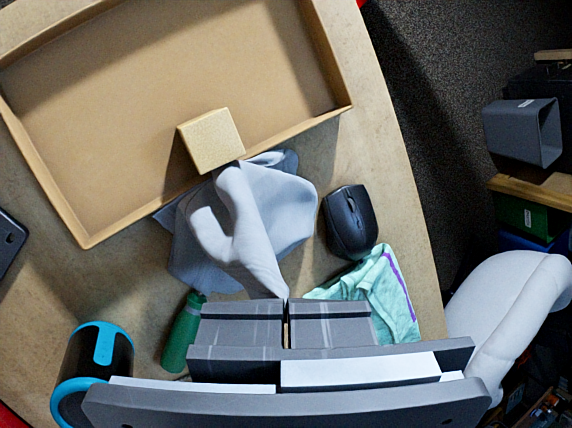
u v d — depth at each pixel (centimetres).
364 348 8.4
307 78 35.5
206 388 7.8
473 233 182.1
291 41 33.7
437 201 163.9
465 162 164.6
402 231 46.9
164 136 31.8
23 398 32.7
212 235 25.3
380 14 125.3
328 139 38.9
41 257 30.3
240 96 33.5
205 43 30.6
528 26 159.1
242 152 27.2
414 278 50.6
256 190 30.9
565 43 176.8
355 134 40.0
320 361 8.0
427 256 50.4
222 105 33.1
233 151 26.9
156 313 36.9
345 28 35.7
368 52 37.6
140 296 35.6
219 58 31.6
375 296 44.1
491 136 160.9
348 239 39.5
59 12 24.8
